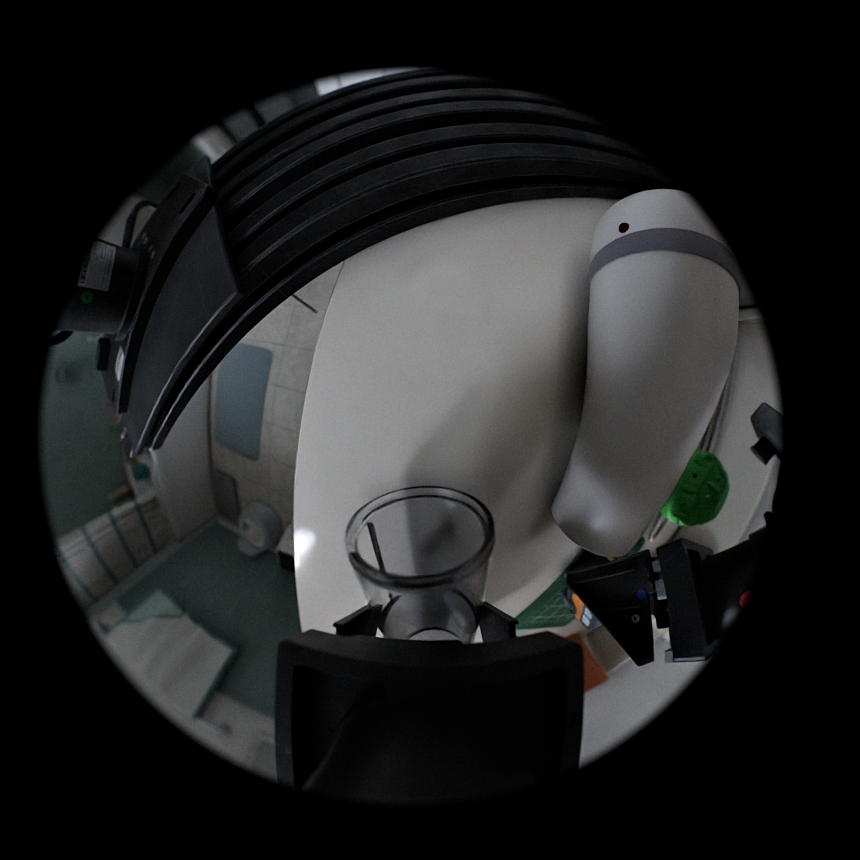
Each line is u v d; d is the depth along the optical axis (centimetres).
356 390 11.2
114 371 5.5
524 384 10.7
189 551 78.0
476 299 9.6
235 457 105.8
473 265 9.0
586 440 8.4
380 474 12.4
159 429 10.7
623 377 5.8
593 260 6.0
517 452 11.7
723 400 8.3
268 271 6.8
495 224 8.1
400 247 8.9
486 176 5.1
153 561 55.3
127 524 41.8
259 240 5.4
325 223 5.8
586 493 8.0
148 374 6.5
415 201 6.7
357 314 10.1
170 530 75.2
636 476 5.7
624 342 5.4
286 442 101.4
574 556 14.1
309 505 13.3
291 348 88.6
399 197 5.8
